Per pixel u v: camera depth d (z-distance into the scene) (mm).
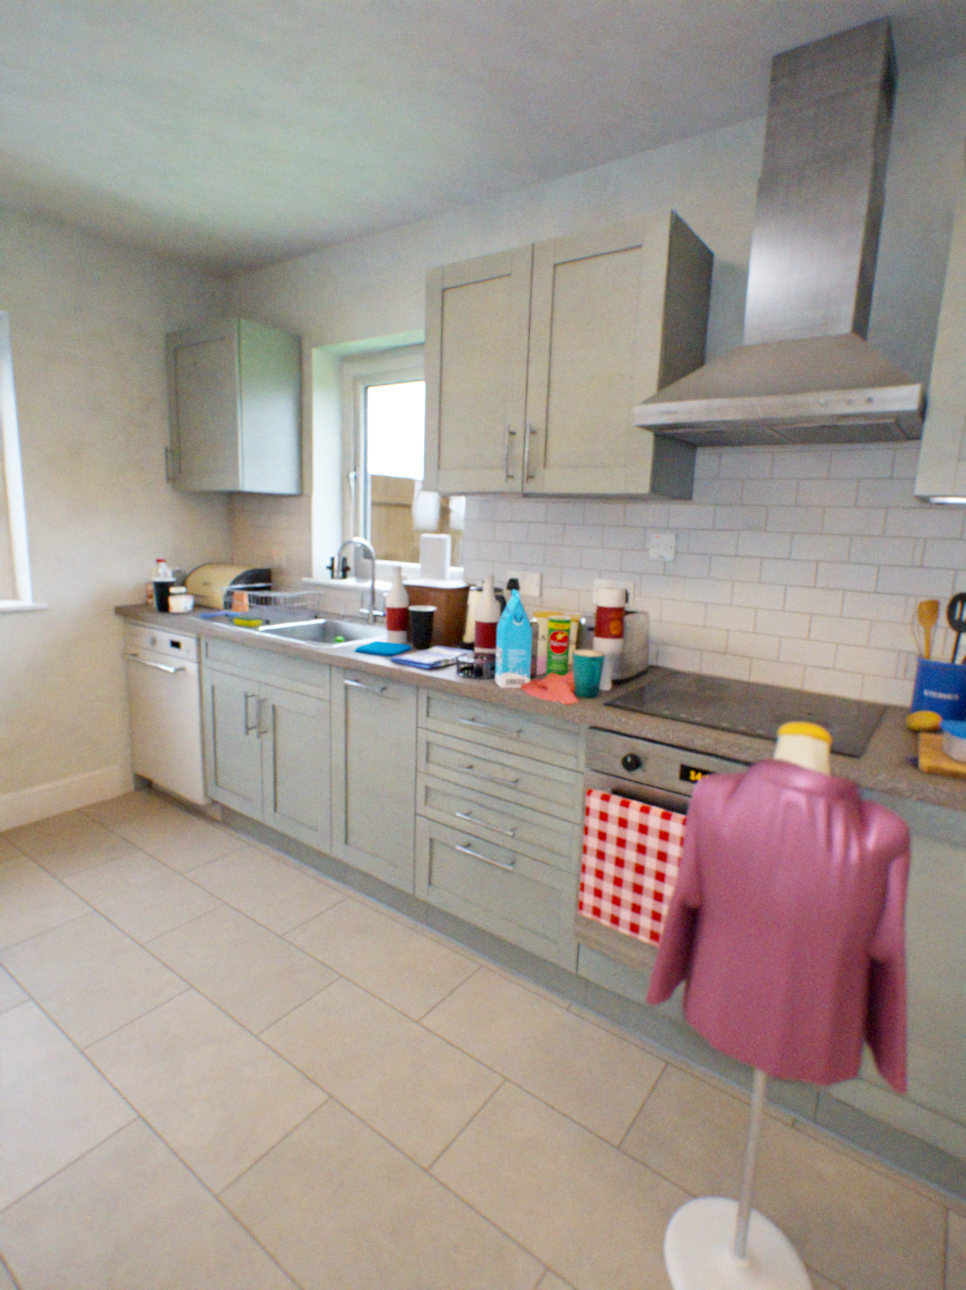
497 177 2184
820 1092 1520
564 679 1827
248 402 2816
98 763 3075
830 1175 1425
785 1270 1221
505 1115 1539
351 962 2045
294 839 2606
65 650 2897
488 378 2038
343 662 2151
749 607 1975
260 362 2836
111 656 3058
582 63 1628
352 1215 1306
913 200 1636
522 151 2025
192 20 1534
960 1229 1324
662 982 1164
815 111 1537
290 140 2013
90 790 3046
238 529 3432
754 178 1837
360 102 1815
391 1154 1434
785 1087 1567
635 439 1778
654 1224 1311
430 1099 1574
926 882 1294
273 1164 1403
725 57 1588
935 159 1602
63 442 2784
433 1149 1449
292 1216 1300
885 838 975
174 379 3028
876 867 974
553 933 1843
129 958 2025
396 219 2521
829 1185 1403
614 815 1554
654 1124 1530
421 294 2563
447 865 2053
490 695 1812
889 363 1378
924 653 1730
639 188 2025
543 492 1968
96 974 1950
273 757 2515
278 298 3049
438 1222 1300
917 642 1635
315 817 2416
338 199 2379
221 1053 1684
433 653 2179
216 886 2429
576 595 2314
